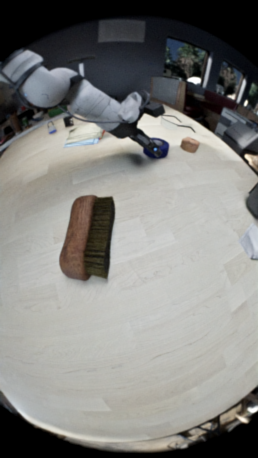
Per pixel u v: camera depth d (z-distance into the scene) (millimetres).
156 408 102
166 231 268
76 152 382
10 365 101
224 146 473
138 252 248
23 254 232
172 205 296
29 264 224
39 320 179
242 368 129
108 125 224
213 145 457
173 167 355
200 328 189
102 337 181
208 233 270
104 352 168
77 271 173
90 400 107
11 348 130
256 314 189
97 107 175
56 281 216
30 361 129
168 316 201
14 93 727
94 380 137
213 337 179
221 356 157
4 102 734
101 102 170
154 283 225
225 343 170
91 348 170
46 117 876
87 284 219
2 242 238
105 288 218
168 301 212
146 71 1437
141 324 195
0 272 206
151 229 269
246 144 869
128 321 196
